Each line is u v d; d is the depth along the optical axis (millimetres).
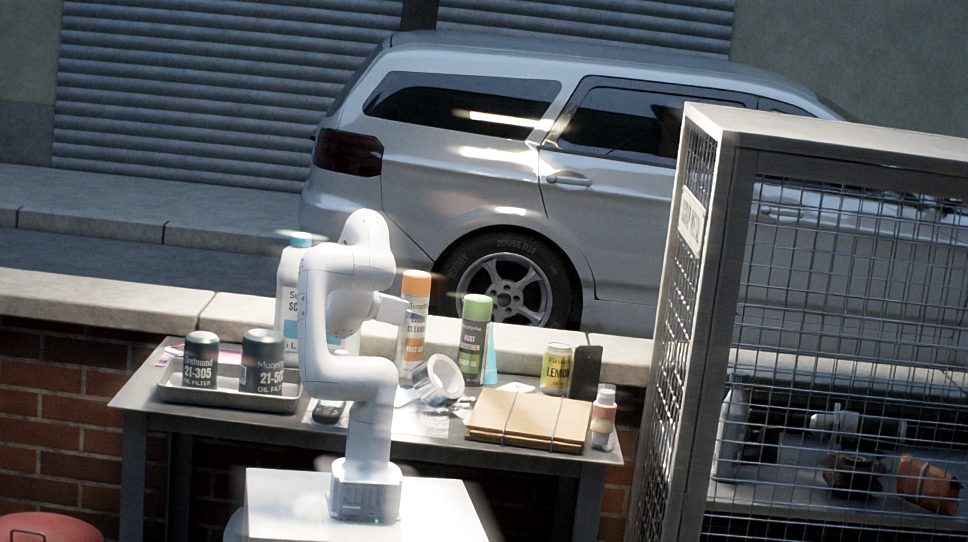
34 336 3593
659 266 6847
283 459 3658
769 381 3591
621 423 3639
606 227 6812
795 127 3166
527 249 6849
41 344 3597
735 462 3193
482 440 3058
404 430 3073
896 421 3380
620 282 6870
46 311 3554
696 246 3098
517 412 3185
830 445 3386
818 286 6868
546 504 3682
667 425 3582
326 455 3655
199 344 3109
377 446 2681
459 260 6859
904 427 3361
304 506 2705
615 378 3589
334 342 3391
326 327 2901
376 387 2654
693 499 3041
